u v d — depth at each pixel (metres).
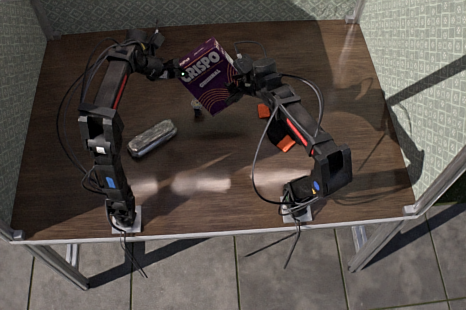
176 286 1.987
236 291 1.977
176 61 1.255
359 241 1.869
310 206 1.388
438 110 1.215
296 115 1.063
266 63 1.140
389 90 1.566
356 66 1.696
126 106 1.590
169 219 1.364
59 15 1.697
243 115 1.570
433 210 2.181
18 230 1.309
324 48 1.744
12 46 1.430
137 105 1.593
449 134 1.162
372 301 1.945
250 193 1.412
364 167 1.461
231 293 1.972
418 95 1.336
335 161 1.010
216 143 1.509
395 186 1.424
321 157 0.970
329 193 1.070
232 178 1.440
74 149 1.495
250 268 2.033
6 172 1.350
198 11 1.750
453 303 1.930
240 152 1.491
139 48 1.202
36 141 1.512
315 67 1.690
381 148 1.500
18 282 1.979
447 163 1.182
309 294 1.968
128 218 1.293
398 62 1.466
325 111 1.581
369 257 1.802
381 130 1.539
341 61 1.709
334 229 2.137
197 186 1.424
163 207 1.385
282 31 1.792
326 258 2.057
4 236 1.280
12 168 1.396
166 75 1.352
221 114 1.572
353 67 1.693
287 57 1.716
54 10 1.671
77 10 1.685
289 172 1.451
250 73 1.205
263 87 1.160
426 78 1.273
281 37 1.774
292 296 1.964
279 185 1.427
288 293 1.971
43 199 1.395
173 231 1.344
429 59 1.243
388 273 2.013
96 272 2.016
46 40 1.762
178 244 2.094
